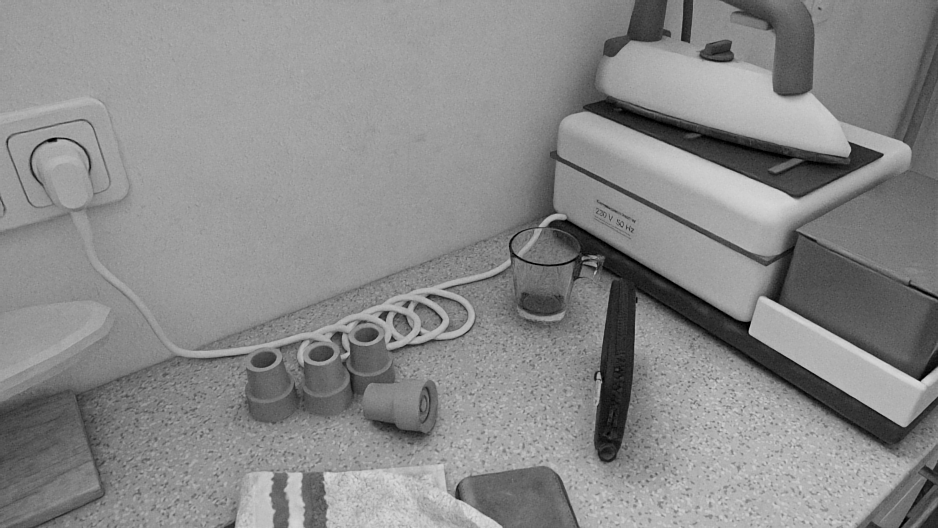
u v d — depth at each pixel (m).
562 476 0.480
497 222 0.769
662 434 0.513
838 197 0.557
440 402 0.543
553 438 0.510
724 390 0.553
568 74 0.730
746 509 0.454
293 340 0.592
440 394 0.551
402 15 0.579
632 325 0.483
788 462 0.488
